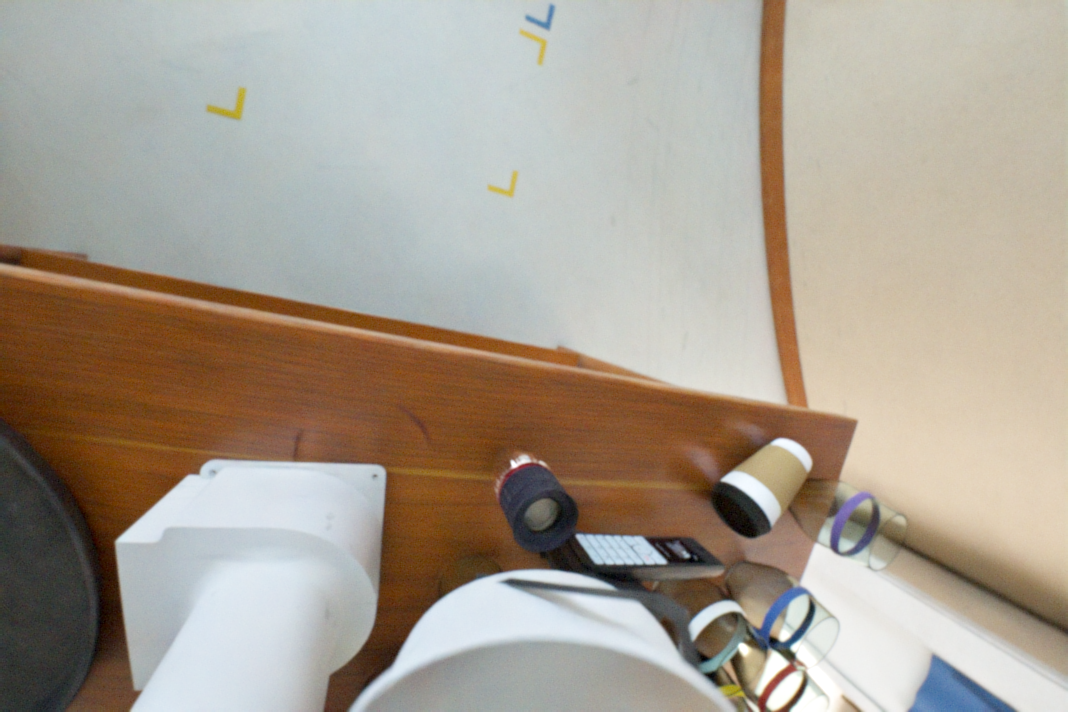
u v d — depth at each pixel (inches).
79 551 8.26
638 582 11.88
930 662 42.50
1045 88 26.34
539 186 44.96
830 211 46.31
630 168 48.03
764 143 52.68
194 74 32.91
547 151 44.49
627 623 3.11
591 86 44.64
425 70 39.01
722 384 59.08
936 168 34.81
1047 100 26.41
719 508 15.00
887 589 47.44
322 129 37.18
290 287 38.92
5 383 7.97
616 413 13.31
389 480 11.31
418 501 11.70
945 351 38.86
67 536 8.75
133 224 33.58
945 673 40.83
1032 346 31.63
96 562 8.96
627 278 50.62
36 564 8.61
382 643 12.20
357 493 10.70
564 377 12.45
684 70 47.92
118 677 9.81
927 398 42.51
